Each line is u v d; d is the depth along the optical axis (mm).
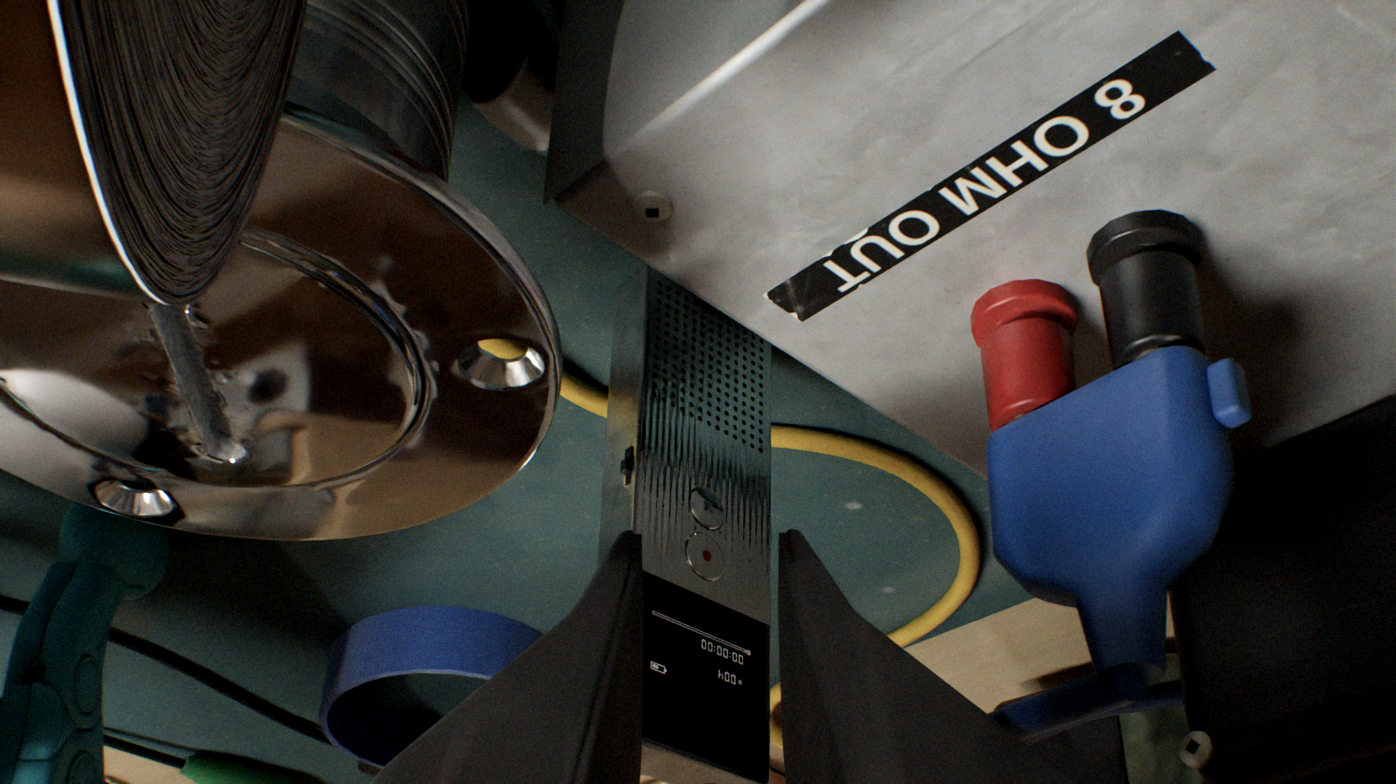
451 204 166
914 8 174
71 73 73
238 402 189
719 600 268
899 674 167
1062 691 190
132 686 452
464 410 195
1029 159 192
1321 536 226
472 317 179
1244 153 191
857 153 193
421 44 200
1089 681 185
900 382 232
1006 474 201
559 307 303
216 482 207
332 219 166
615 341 288
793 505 363
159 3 90
